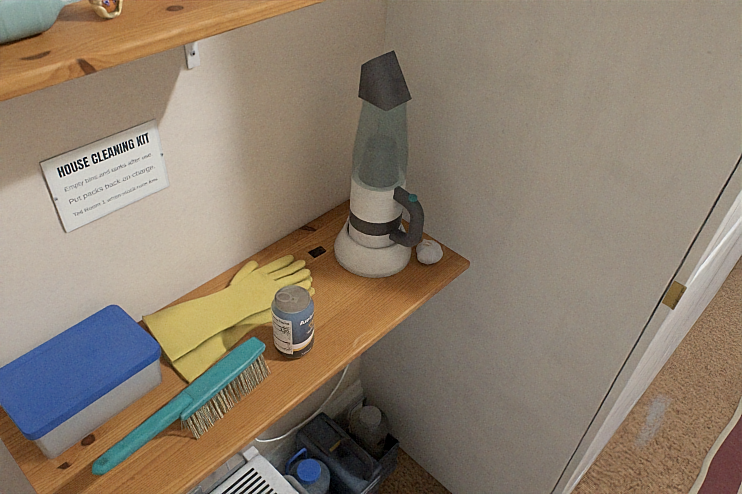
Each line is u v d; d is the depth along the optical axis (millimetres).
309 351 978
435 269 1138
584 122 901
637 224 919
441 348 1440
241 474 1202
